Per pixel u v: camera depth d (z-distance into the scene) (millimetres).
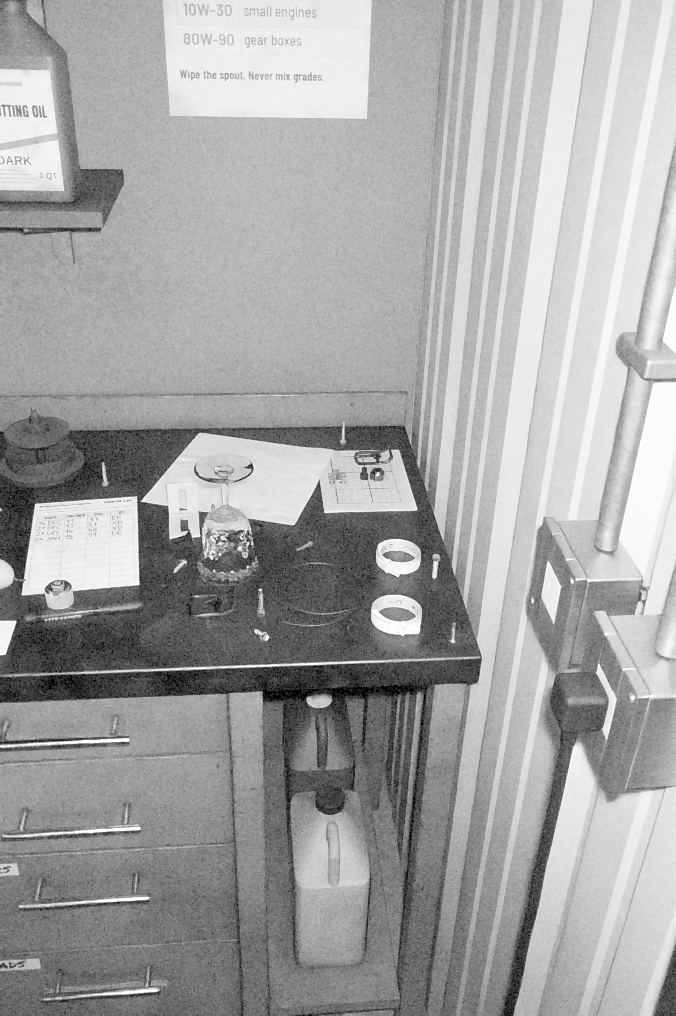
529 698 954
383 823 1950
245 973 1385
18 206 1143
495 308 1049
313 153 1368
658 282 583
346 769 1589
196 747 1160
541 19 877
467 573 1223
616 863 731
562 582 685
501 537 1081
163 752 1160
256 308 1483
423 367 1492
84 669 1024
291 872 1506
